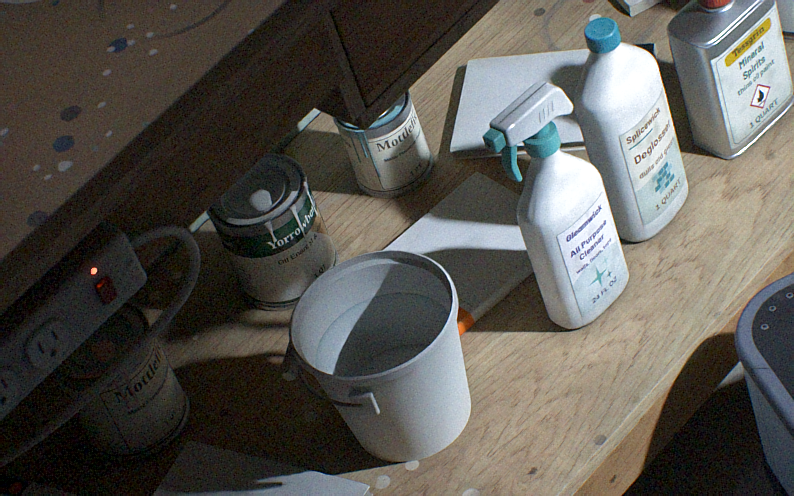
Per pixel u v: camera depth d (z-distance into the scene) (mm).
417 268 2258
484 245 2431
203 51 1647
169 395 2355
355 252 2496
